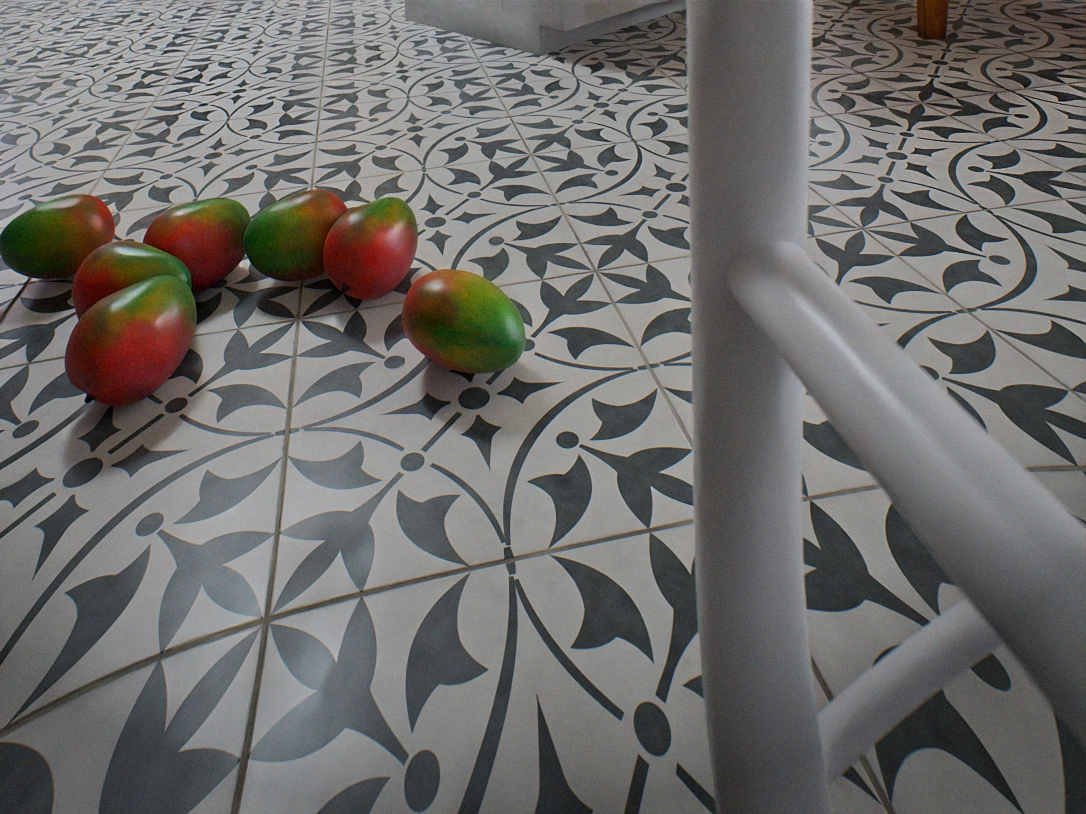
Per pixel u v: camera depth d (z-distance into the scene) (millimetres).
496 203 1080
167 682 519
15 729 521
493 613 531
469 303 722
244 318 867
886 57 1556
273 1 2457
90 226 955
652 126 1300
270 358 799
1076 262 869
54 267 935
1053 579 121
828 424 666
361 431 694
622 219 1016
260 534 602
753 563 224
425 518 604
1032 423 664
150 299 751
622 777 458
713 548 231
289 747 482
